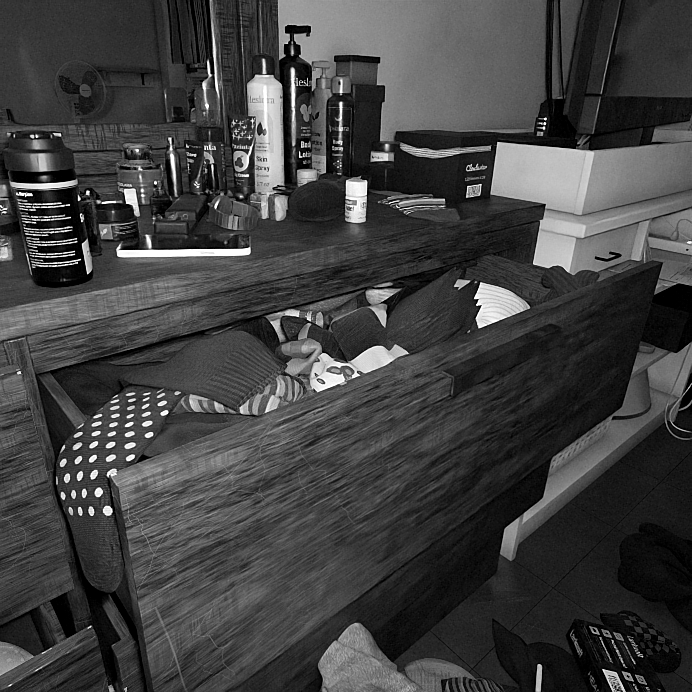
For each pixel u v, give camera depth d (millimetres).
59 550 557
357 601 779
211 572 423
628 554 1316
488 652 1130
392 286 977
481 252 900
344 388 463
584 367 781
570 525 1468
